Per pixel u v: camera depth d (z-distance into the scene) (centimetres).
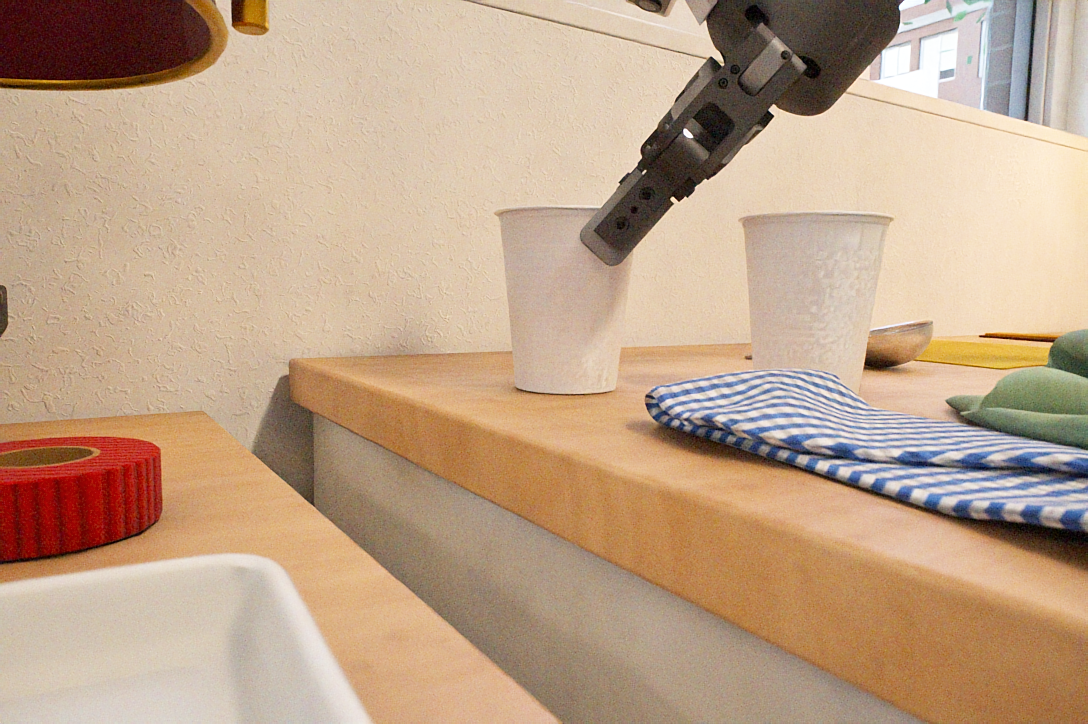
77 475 21.6
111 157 43.5
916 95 84.1
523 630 26.9
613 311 34.5
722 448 23.2
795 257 33.9
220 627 15.2
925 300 88.5
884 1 32.2
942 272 89.9
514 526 27.2
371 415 36.3
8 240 41.3
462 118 55.0
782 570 15.9
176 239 45.7
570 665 24.5
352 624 17.5
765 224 34.7
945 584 13.0
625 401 32.7
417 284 54.3
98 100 43.0
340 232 51.0
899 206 84.2
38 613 14.0
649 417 28.7
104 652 14.3
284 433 50.2
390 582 20.1
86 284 43.4
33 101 41.3
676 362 50.8
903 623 13.6
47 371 42.8
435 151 54.1
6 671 13.6
